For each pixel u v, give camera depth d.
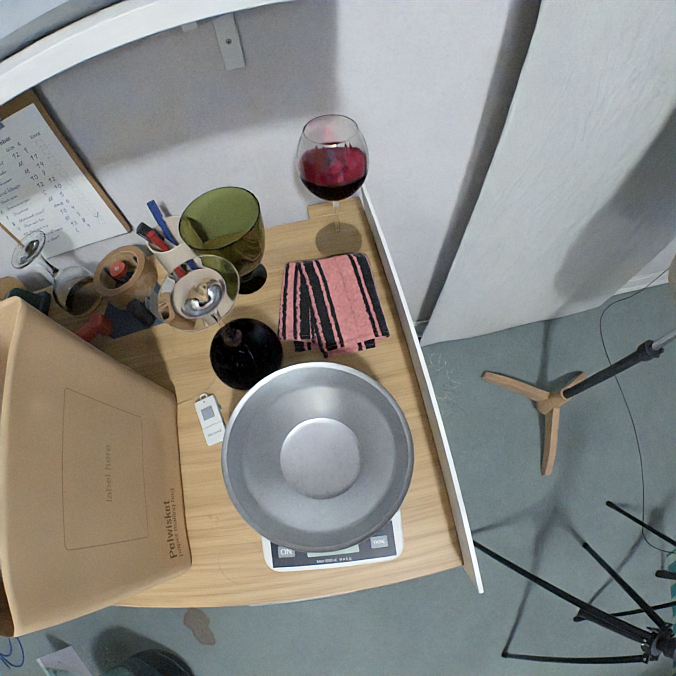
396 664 0.858
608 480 1.032
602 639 0.786
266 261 0.585
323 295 0.529
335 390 0.420
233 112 0.442
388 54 0.397
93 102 0.365
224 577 0.393
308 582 0.387
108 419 0.318
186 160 0.497
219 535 0.416
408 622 0.917
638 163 0.517
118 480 0.308
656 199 0.626
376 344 0.502
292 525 0.357
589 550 0.879
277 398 0.417
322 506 0.388
